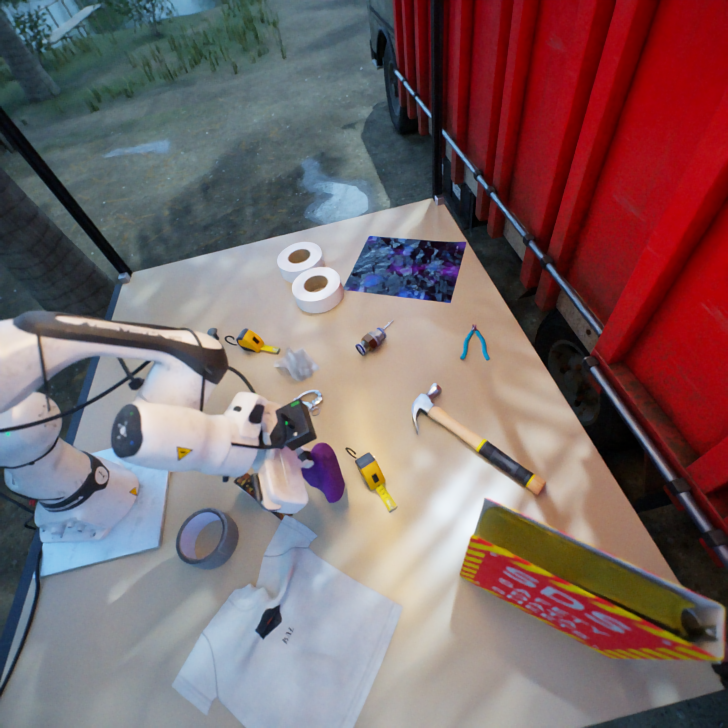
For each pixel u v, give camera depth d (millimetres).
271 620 715
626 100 882
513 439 867
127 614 762
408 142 3570
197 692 670
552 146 1114
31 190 4130
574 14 975
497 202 1499
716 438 739
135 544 832
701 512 742
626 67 830
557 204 1222
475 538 477
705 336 709
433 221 1405
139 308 1341
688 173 618
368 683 645
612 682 606
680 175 795
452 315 1116
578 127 1044
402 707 623
